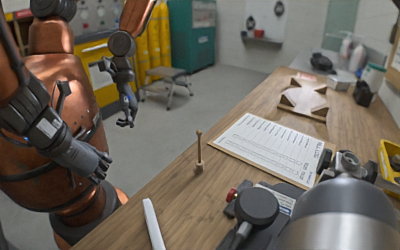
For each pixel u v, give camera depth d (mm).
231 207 321
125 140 1942
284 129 548
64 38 406
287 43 3427
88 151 298
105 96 2201
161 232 290
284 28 3299
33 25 350
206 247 269
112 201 650
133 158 1713
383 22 923
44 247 898
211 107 2578
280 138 509
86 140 409
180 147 1864
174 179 393
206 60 3953
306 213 174
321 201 170
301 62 1444
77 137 359
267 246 187
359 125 578
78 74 389
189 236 286
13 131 162
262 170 412
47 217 1094
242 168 421
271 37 3540
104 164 338
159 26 3120
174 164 432
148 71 2562
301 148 471
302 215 177
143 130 2104
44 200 348
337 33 2200
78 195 415
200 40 3532
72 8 427
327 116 629
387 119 622
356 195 150
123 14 420
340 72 1249
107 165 354
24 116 169
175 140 1958
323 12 2741
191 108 2549
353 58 1274
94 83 2011
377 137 512
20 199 327
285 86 871
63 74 339
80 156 281
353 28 2026
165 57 3444
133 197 349
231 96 2893
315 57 1260
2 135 161
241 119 594
